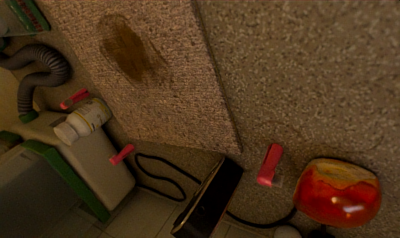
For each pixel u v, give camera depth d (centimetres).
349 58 18.6
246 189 38.0
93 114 42.9
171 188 54.3
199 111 30.7
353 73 19.2
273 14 19.6
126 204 63.3
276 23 19.9
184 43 25.2
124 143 52.7
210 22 23.1
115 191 54.3
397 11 15.5
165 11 23.9
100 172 50.6
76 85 47.6
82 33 33.9
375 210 21.8
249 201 39.7
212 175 31.8
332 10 17.3
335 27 17.9
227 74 25.9
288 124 25.7
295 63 21.2
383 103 19.3
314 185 23.6
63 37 39.1
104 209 52.3
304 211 25.5
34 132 51.1
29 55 43.1
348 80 19.7
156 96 33.7
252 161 32.8
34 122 56.5
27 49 43.0
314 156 26.5
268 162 26.3
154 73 30.8
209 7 22.2
